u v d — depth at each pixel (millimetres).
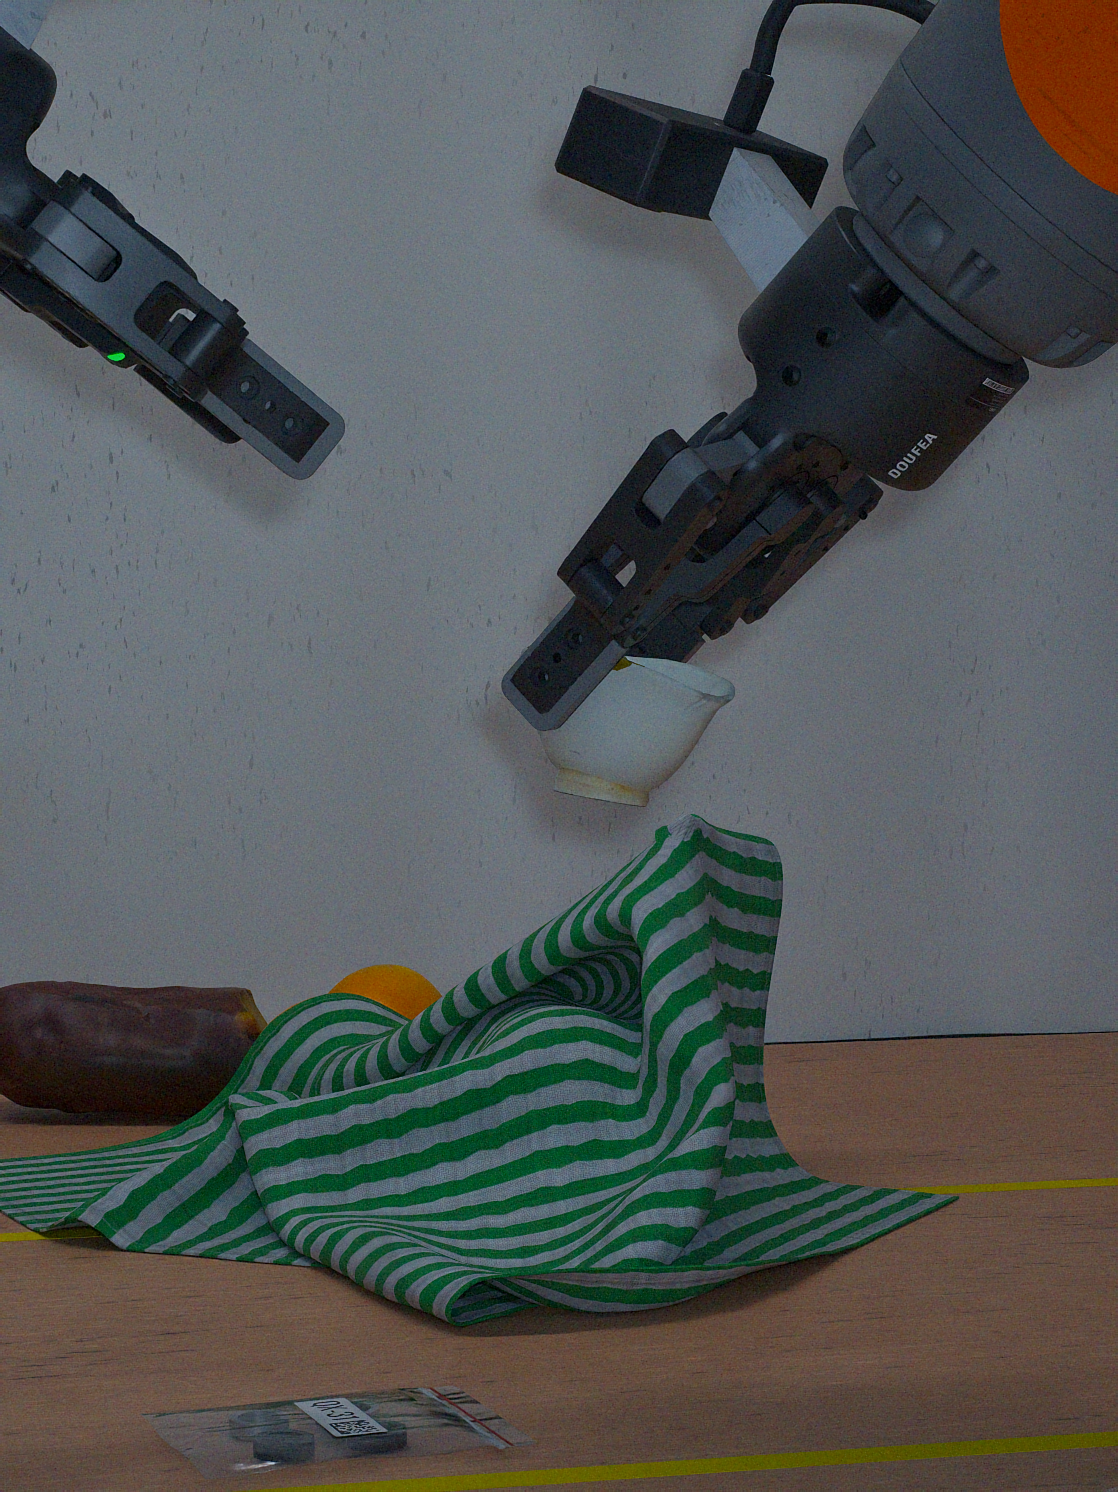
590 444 1701
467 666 1703
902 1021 1770
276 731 1676
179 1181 1290
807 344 978
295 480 1670
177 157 1648
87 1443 1009
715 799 1737
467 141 1685
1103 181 929
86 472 1653
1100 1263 1249
